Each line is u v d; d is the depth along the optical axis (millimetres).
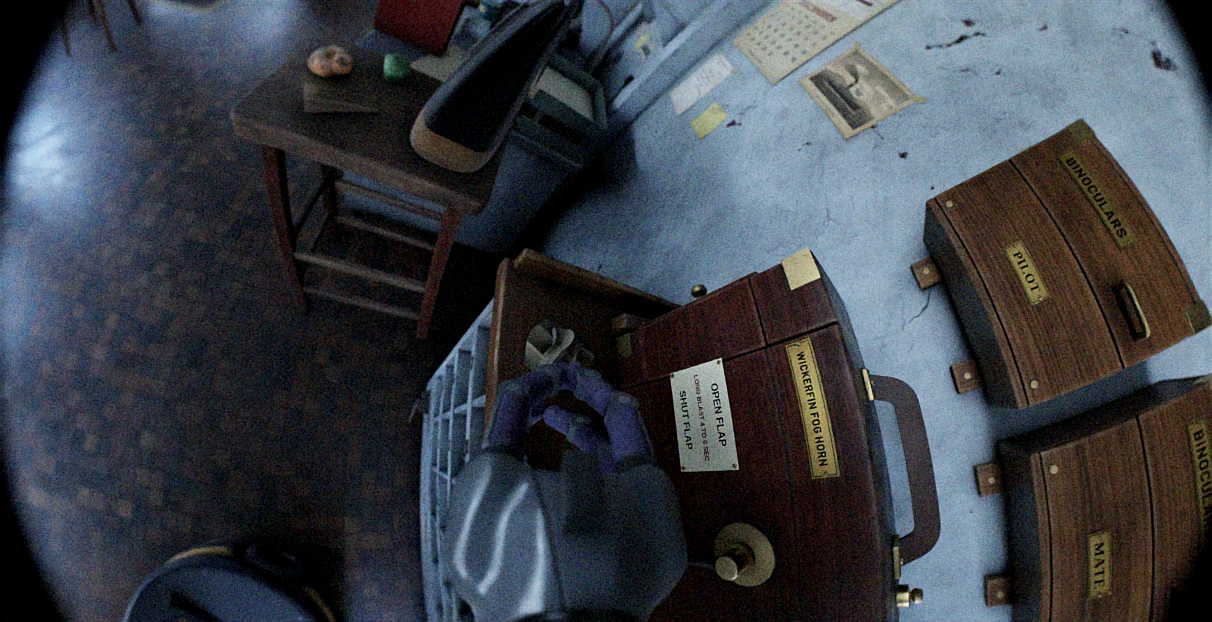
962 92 231
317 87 288
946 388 244
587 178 1119
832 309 204
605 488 110
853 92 379
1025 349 129
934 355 263
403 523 753
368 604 556
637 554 95
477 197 484
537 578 76
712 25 638
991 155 210
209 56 473
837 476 171
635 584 84
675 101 784
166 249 403
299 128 283
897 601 157
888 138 333
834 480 172
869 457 158
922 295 286
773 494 204
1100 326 74
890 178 331
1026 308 132
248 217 652
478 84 331
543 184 938
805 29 457
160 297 377
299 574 421
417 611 640
